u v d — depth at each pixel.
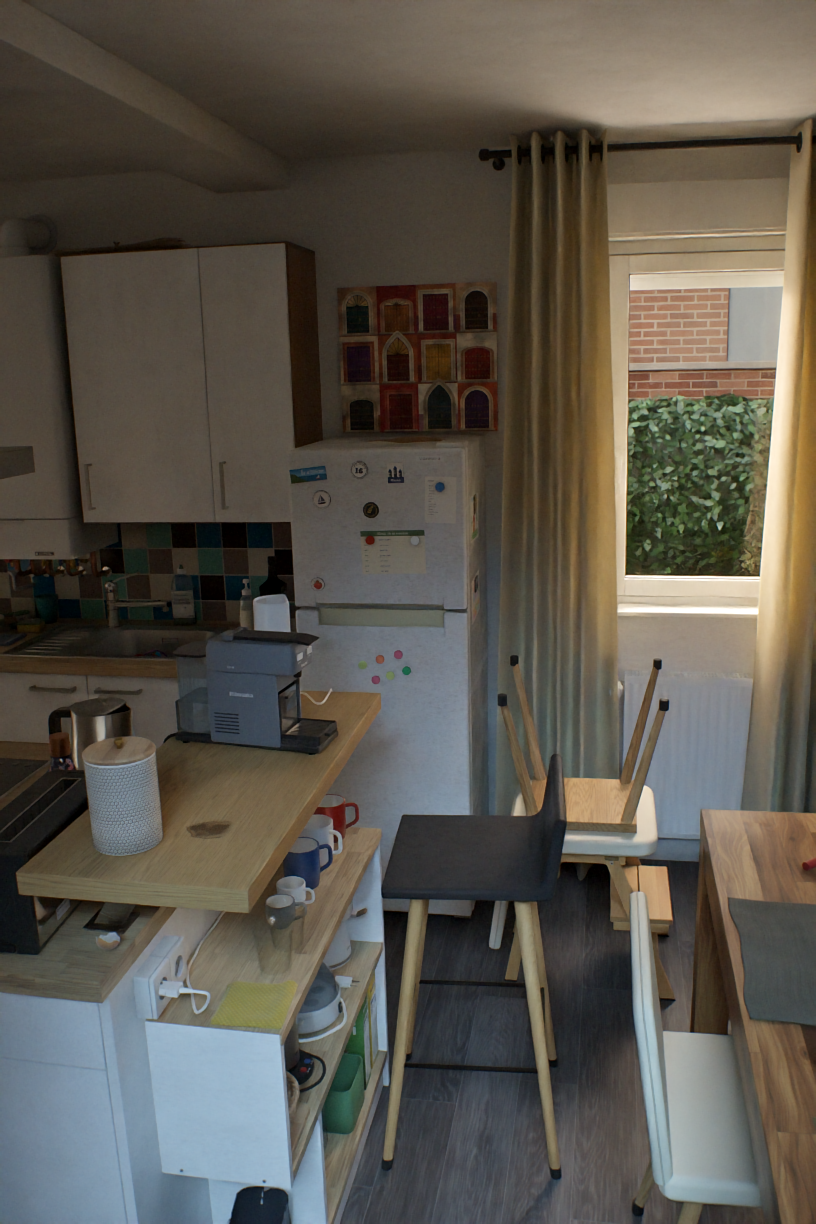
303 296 3.533
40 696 3.579
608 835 2.980
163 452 3.562
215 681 2.146
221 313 3.417
